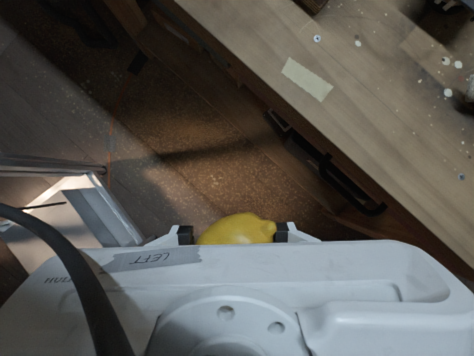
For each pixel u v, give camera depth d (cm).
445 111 27.1
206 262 14.5
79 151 115.9
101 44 111.6
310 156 74.6
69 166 90.0
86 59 114.7
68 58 114.8
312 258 14.5
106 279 13.5
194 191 115.9
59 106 115.4
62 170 86.3
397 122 27.2
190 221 116.3
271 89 27.6
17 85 115.4
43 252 91.9
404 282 12.4
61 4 114.2
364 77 27.1
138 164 115.8
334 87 27.2
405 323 9.2
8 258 117.7
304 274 13.3
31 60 115.0
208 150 115.3
